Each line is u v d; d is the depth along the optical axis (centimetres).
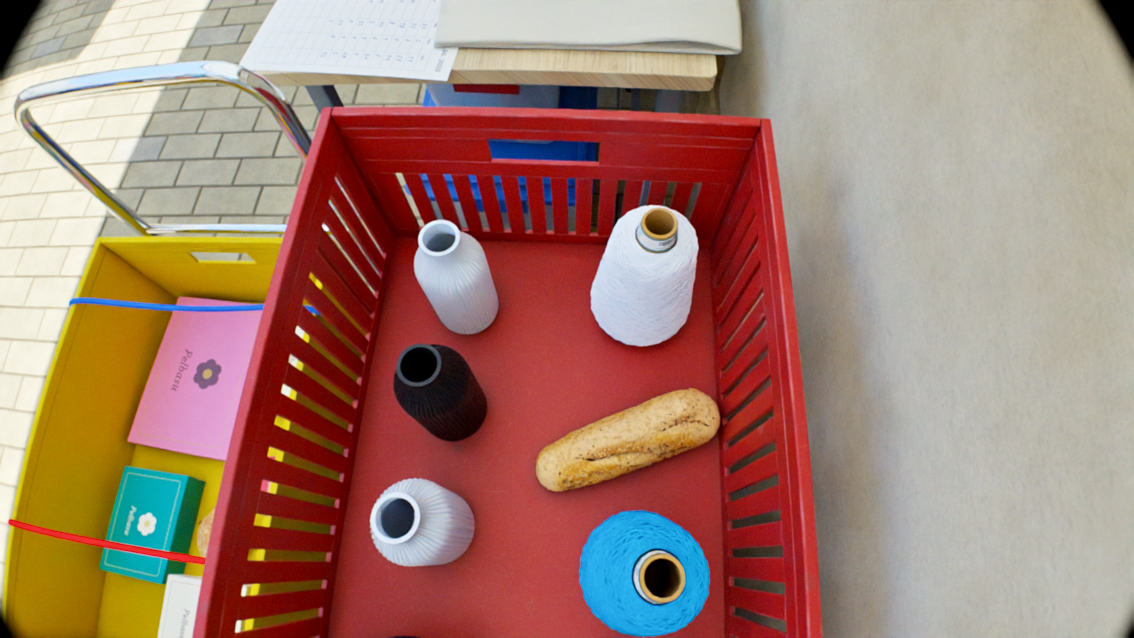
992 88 29.0
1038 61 25.0
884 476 40.8
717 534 53.2
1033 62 25.4
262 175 149.5
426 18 69.7
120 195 148.7
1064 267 24.3
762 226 45.0
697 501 54.4
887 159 41.6
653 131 47.3
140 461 83.3
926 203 36.5
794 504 35.6
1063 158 24.0
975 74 30.4
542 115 46.4
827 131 52.8
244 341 87.1
